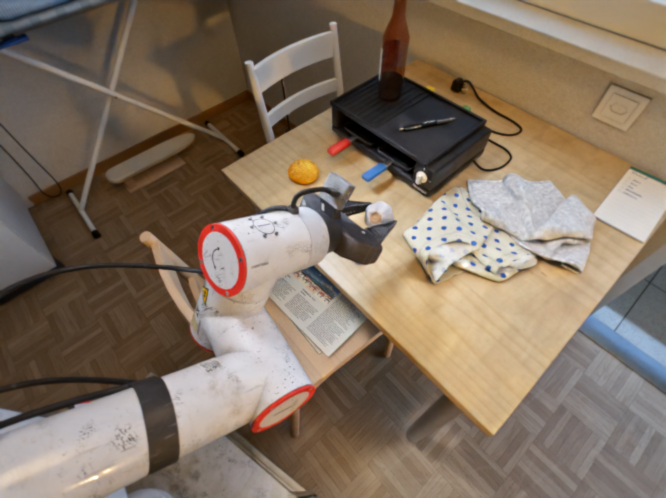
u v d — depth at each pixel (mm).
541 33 846
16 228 1391
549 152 901
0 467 245
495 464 1166
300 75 1760
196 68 2002
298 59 1183
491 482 1139
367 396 1295
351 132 900
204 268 397
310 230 429
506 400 581
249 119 2227
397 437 1218
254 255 361
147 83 1879
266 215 411
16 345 1448
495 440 1204
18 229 1404
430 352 628
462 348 630
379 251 498
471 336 642
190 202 1853
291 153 930
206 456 705
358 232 499
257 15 1749
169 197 1878
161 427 304
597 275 702
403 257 740
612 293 1222
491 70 1018
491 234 749
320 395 1302
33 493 248
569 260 691
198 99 2124
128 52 1734
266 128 1208
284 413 405
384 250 751
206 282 418
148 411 305
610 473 1142
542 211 773
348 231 491
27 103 1595
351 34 1349
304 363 923
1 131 1595
